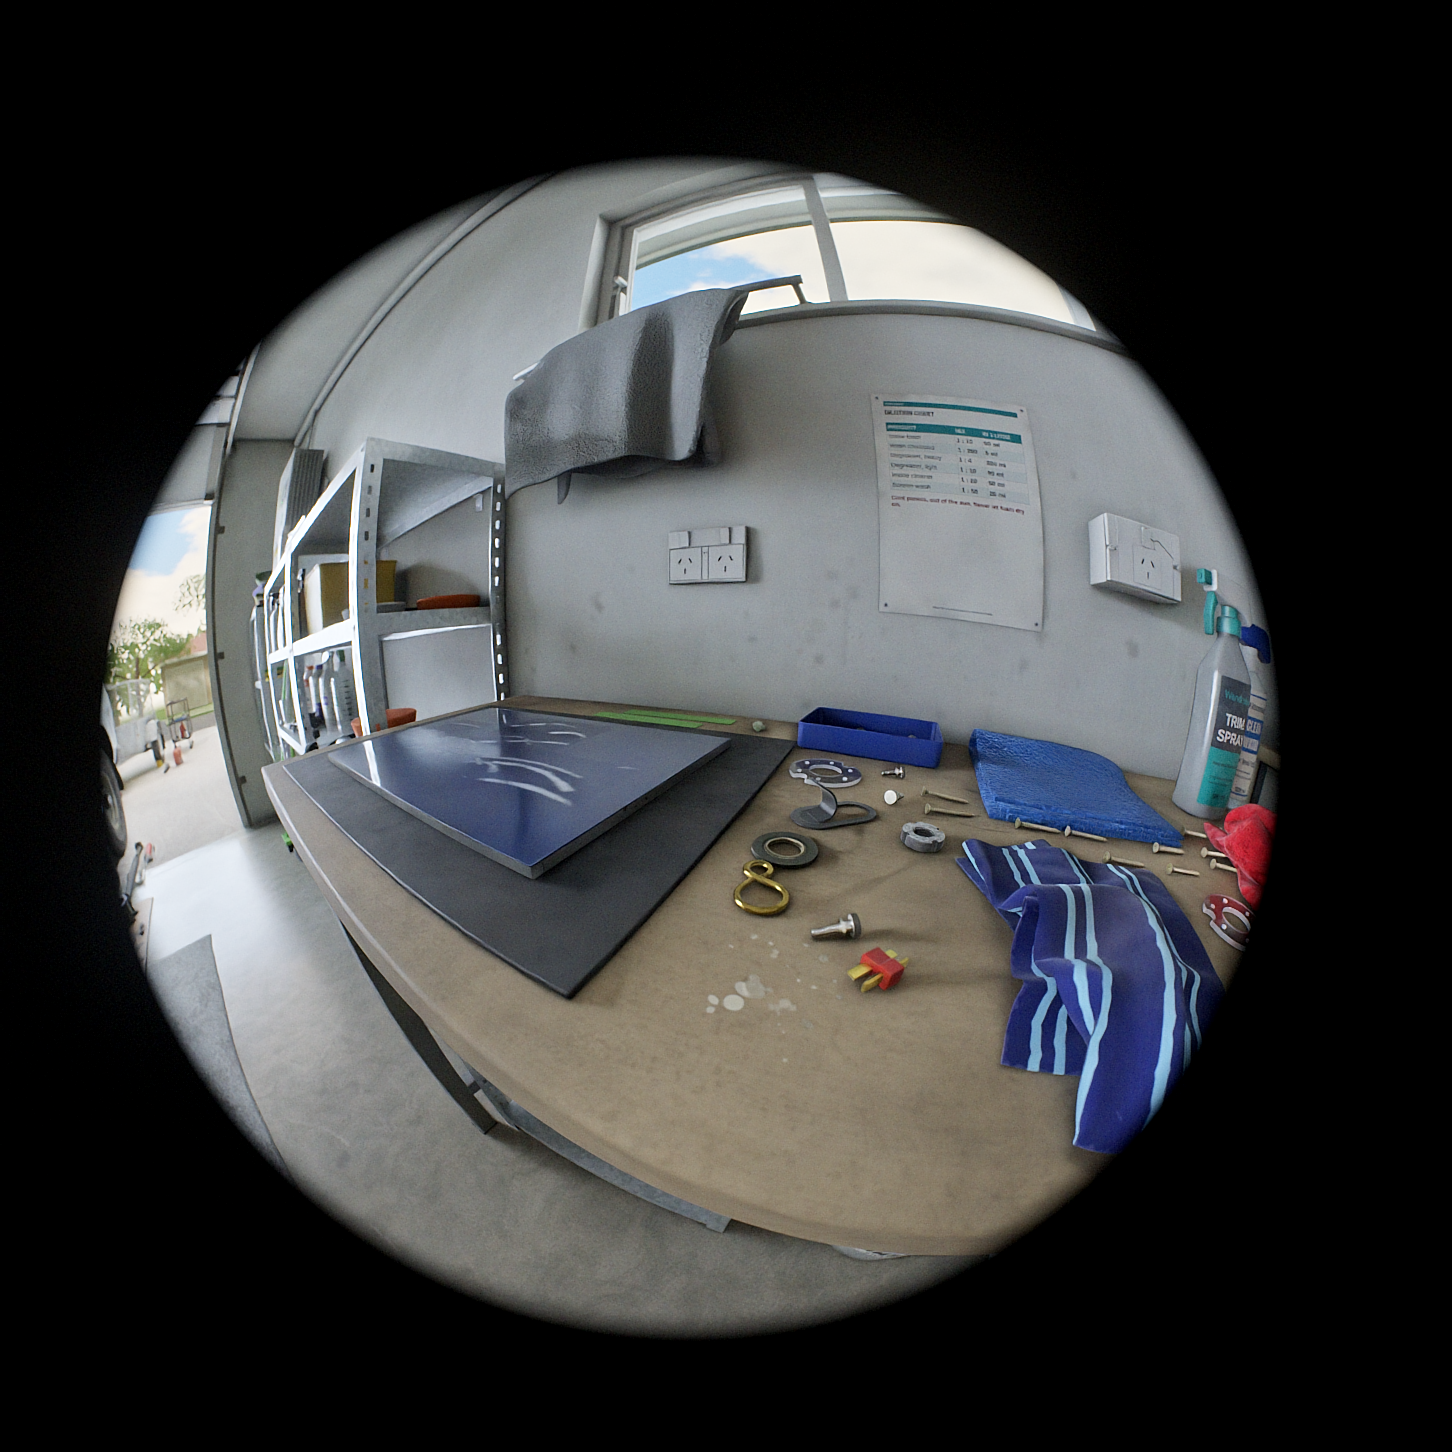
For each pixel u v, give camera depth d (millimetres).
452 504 727
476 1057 103
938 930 151
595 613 636
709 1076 97
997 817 246
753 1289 276
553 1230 389
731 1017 120
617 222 396
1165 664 270
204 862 1202
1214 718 167
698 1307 240
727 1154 72
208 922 850
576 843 217
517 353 562
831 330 345
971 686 418
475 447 673
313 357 784
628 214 374
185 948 650
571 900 176
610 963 144
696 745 384
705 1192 64
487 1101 676
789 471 445
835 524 442
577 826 228
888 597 437
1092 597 310
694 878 203
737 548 498
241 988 673
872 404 365
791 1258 338
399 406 787
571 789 280
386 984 444
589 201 345
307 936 1040
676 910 178
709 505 506
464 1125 593
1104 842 194
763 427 439
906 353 317
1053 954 109
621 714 567
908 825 232
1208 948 73
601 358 404
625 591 601
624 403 404
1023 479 311
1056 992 91
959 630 409
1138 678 298
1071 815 222
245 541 1369
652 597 583
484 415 641
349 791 278
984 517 352
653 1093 91
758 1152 72
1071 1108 53
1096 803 229
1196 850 148
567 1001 124
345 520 687
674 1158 71
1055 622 345
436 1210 353
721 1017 120
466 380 641
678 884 195
